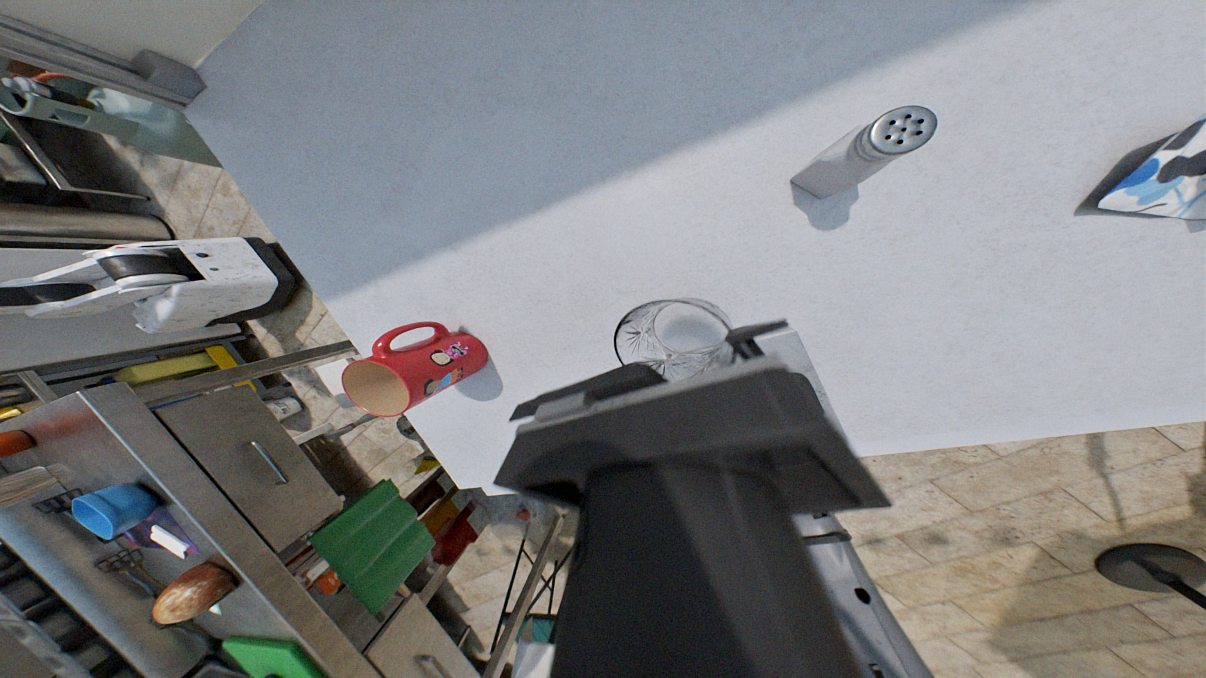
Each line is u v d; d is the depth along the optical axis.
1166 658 1.087
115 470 0.466
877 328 0.285
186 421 0.497
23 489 0.499
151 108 0.871
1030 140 0.227
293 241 0.408
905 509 1.140
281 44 0.332
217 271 1.210
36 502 0.503
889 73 0.233
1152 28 0.199
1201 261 0.225
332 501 0.613
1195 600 0.909
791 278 0.289
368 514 0.669
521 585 1.783
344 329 0.434
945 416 0.294
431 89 0.311
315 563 1.500
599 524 0.055
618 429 0.069
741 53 0.249
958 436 0.299
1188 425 0.881
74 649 0.496
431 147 0.329
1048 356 0.262
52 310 1.024
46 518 0.505
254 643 0.527
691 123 0.270
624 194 0.300
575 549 0.055
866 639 0.124
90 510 0.444
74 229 1.308
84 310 1.093
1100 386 0.260
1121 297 0.241
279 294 1.403
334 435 0.951
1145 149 0.215
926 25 0.221
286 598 0.504
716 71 0.256
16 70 1.195
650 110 0.274
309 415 1.758
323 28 0.317
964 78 0.225
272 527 0.529
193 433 0.498
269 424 0.581
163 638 0.546
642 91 0.271
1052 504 1.023
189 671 0.584
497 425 0.423
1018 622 1.171
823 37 0.235
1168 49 0.200
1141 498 0.960
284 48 0.333
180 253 1.203
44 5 0.277
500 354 0.388
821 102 0.247
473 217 0.342
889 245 0.264
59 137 1.550
